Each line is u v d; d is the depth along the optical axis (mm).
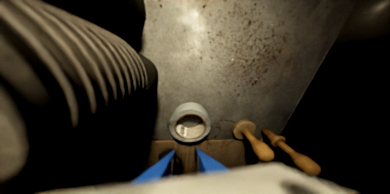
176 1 154
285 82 243
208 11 164
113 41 78
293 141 1756
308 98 1360
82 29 59
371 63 1230
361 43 211
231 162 366
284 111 285
